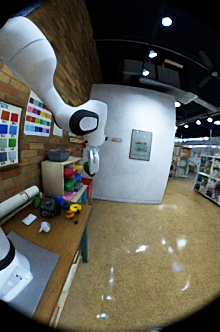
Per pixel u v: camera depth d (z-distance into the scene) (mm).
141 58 1698
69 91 1118
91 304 254
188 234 1091
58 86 850
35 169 786
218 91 1467
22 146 596
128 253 933
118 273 641
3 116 356
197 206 1947
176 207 2043
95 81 2172
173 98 1808
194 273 377
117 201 2328
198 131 6427
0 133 366
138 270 663
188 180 4709
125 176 2224
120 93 1926
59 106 292
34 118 663
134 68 1662
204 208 1778
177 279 406
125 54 1659
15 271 85
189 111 3905
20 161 575
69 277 405
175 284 351
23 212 434
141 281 511
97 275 605
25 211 450
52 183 866
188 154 5131
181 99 2098
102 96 1972
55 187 870
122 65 1672
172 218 1629
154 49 1245
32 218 411
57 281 145
